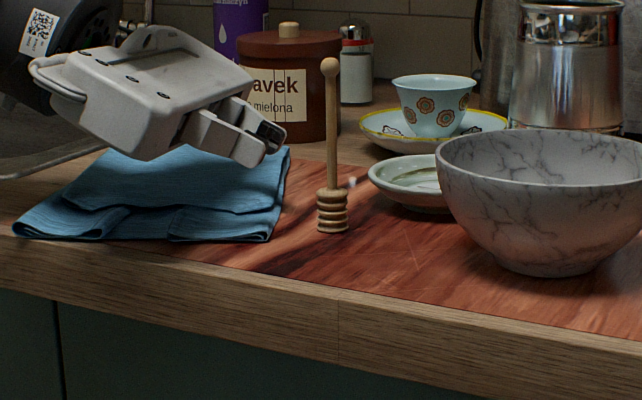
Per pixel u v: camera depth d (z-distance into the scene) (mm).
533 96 726
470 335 518
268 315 576
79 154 857
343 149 867
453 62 1137
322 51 872
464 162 624
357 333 551
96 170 752
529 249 544
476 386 524
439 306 538
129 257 617
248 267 597
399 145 804
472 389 525
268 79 874
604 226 529
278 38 892
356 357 555
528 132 639
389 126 889
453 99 816
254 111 686
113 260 623
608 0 749
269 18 1236
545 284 563
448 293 554
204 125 618
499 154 638
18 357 750
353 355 556
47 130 1297
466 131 882
